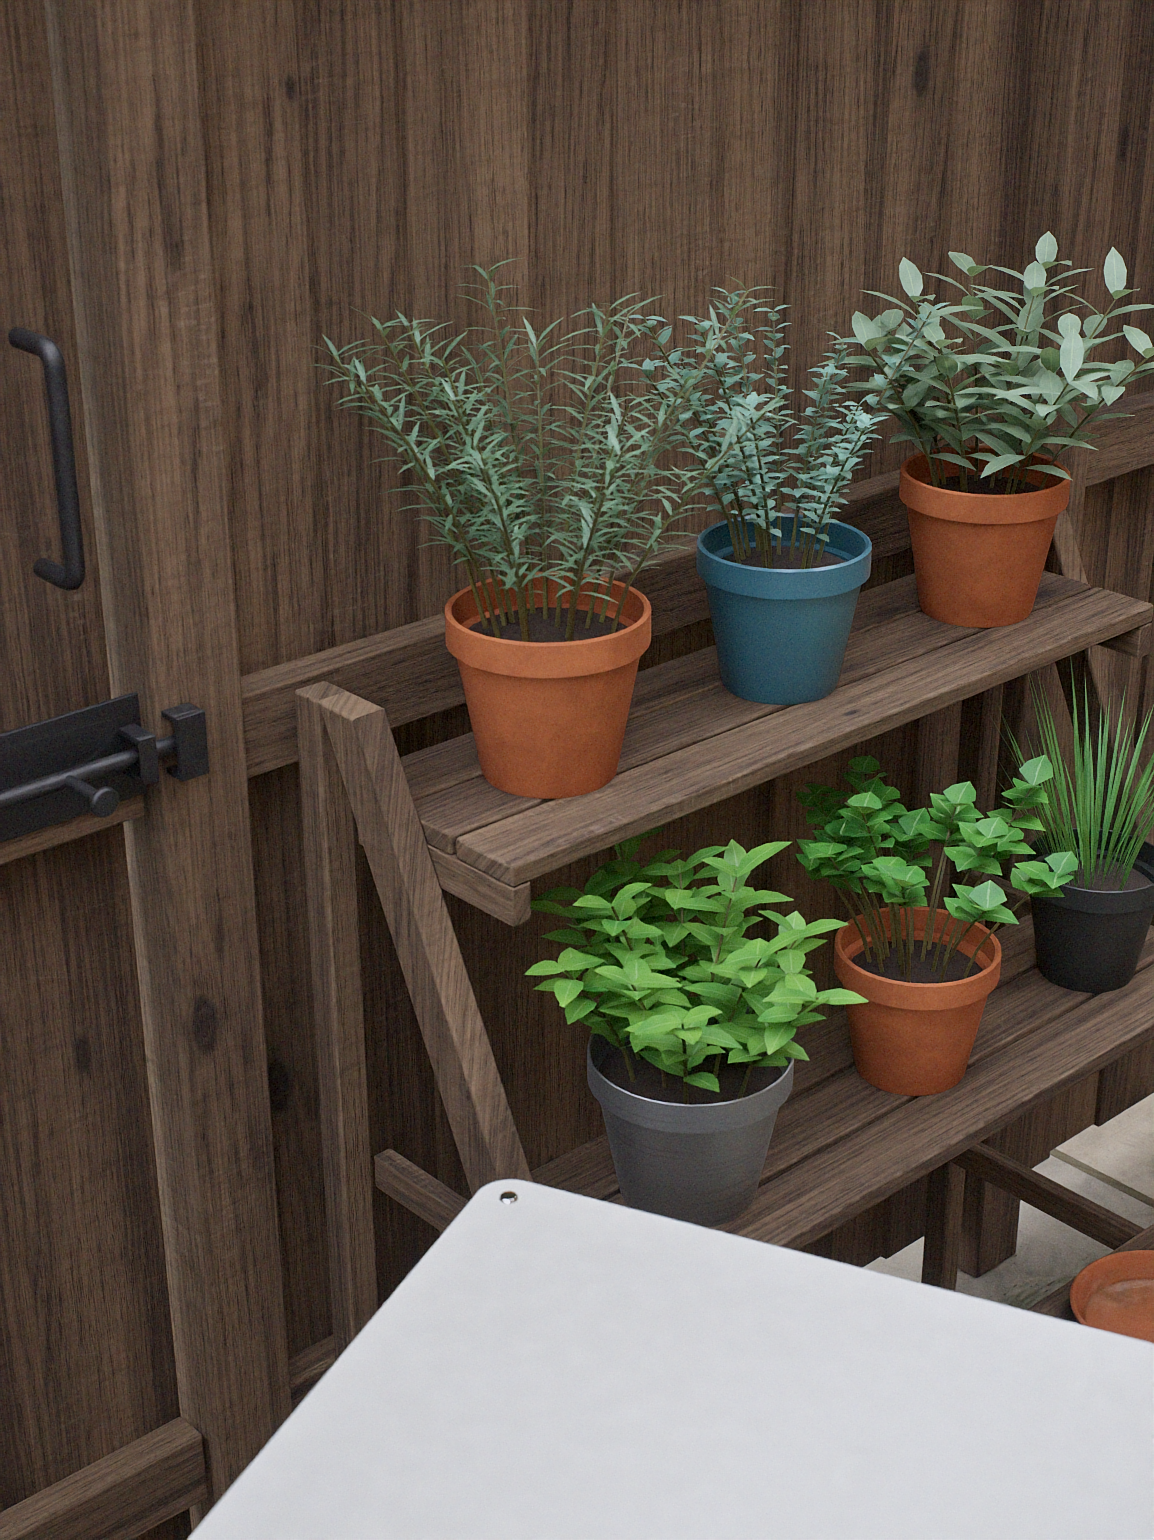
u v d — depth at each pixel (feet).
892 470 7.439
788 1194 6.103
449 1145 6.977
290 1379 6.698
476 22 5.749
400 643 6.081
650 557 6.670
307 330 5.695
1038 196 7.390
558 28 5.963
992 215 7.336
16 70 4.971
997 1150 8.865
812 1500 3.890
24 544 5.347
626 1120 5.832
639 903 5.938
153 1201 6.246
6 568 5.335
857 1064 6.613
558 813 5.763
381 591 6.152
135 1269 6.278
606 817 5.741
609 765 5.875
